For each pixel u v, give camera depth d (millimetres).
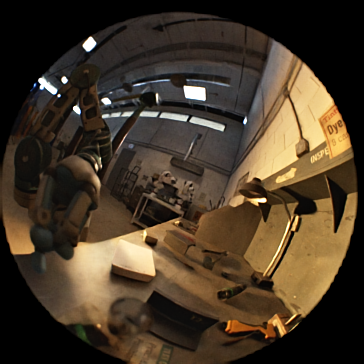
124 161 4495
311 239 150
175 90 4007
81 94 119
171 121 4353
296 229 250
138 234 396
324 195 128
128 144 4644
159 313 96
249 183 335
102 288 100
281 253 286
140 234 405
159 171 4006
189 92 2274
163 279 208
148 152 4275
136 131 4705
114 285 123
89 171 124
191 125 4095
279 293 147
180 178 3789
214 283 247
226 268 375
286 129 511
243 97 2826
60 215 210
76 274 87
